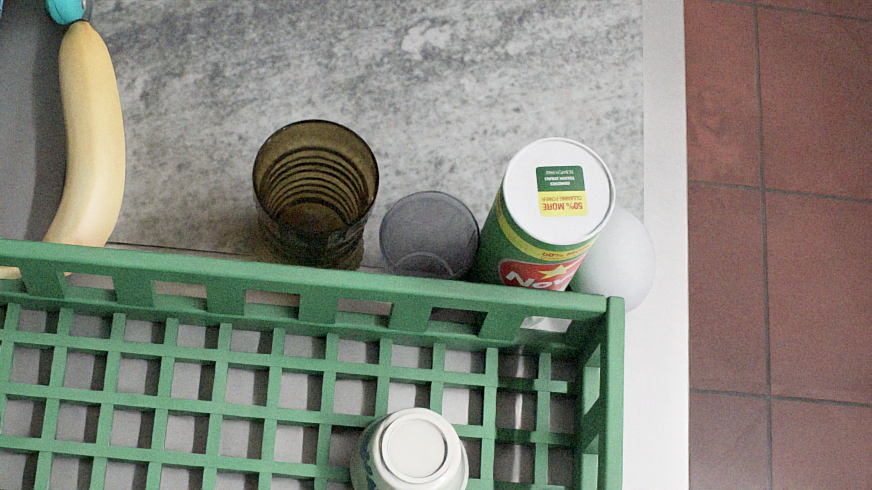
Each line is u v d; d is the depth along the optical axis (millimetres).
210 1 1087
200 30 1077
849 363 1942
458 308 930
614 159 1064
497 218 878
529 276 904
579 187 858
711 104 2067
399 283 913
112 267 908
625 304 979
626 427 996
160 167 1036
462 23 1095
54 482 955
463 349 1002
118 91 1055
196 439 972
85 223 977
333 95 1066
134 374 985
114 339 978
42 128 1044
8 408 970
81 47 1024
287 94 1063
